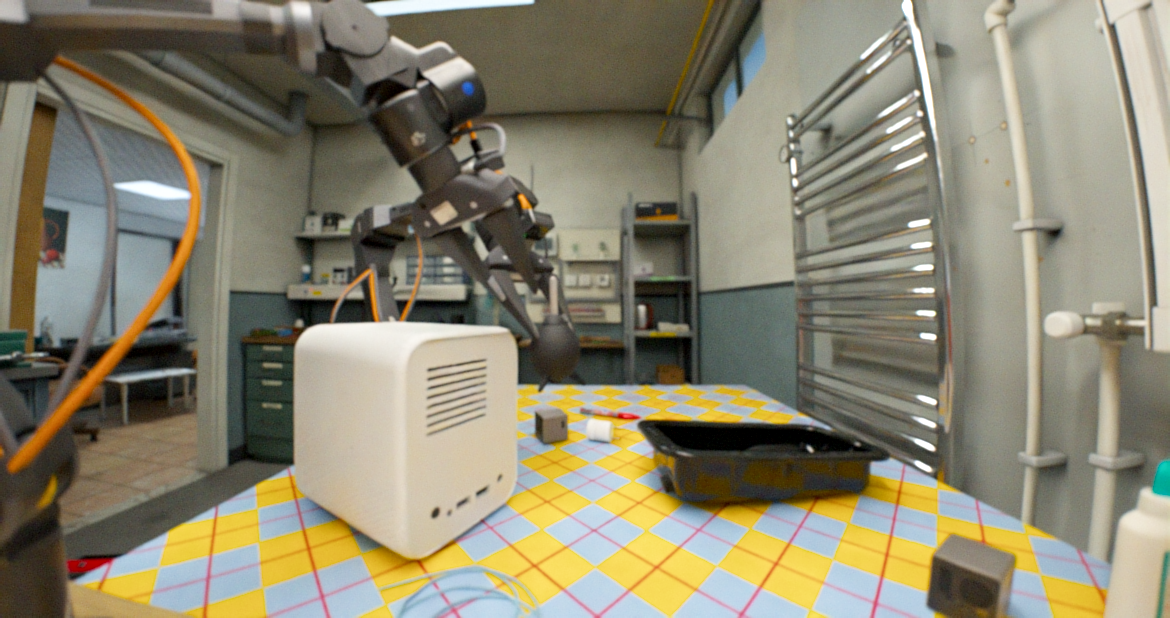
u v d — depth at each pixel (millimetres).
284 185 2779
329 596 279
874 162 718
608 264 2773
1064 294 444
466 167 342
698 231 2433
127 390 3148
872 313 730
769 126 1411
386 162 3032
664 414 819
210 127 2151
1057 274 454
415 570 319
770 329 1427
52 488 186
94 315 190
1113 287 381
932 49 583
